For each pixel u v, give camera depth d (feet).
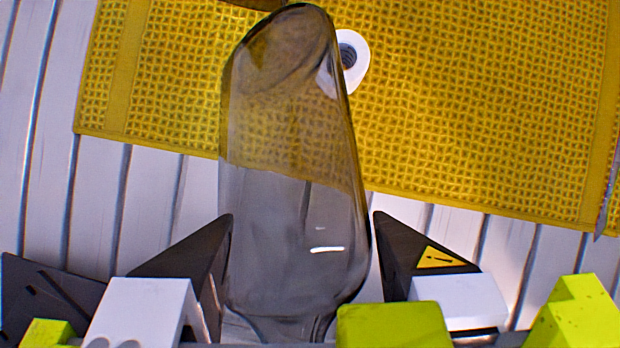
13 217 1.300
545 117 1.220
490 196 1.241
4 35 1.260
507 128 1.227
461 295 0.314
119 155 1.275
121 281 0.326
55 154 1.281
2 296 1.231
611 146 1.218
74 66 1.260
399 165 1.243
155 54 1.241
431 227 1.263
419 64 1.222
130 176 1.278
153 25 1.235
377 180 1.248
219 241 0.458
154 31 1.237
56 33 1.255
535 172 1.233
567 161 1.227
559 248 1.256
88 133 1.263
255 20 1.227
